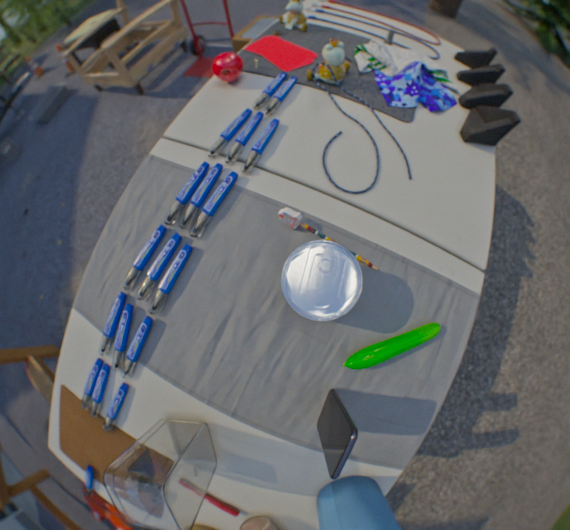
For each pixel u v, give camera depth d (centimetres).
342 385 34.7
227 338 36.4
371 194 41.6
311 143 43.9
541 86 165.6
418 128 45.4
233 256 39.2
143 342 34.9
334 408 28.4
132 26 90.7
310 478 30.8
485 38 181.1
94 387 32.9
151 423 32.7
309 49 50.8
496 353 102.4
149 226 40.4
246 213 40.8
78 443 29.7
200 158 43.4
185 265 38.9
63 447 28.8
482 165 43.8
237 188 41.8
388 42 50.5
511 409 93.2
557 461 73.1
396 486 86.8
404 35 54.8
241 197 41.4
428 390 34.1
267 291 38.0
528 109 148.2
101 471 28.5
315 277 29.8
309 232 40.0
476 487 80.6
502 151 132.0
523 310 107.1
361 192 41.2
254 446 32.4
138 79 126.5
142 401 33.6
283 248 39.5
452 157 43.9
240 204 41.1
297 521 28.1
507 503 70.7
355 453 31.8
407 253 39.3
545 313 105.9
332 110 45.9
